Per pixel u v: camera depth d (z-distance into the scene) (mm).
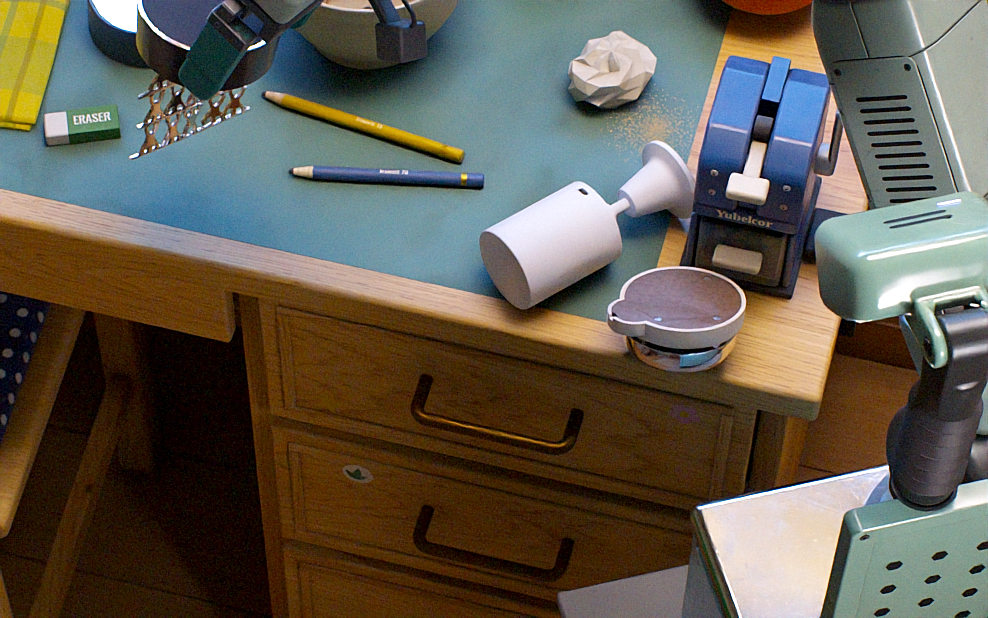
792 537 1726
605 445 2032
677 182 1945
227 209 1984
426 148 2011
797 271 1947
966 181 1465
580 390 1982
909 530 1392
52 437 2757
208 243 1966
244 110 1915
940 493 1373
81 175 2001
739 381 1902
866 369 2817
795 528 1730
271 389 2092
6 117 2024
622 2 2107
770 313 1935
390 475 2149
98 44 2067
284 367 2056
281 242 1967
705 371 1906
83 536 2509
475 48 2078
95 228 1973
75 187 1994
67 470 2734
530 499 2118
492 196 1994
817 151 1903
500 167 2010
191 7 1804
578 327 1926
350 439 2131
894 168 1483
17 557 2675
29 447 2204
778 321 1931
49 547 2682
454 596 2279
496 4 2104
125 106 2040
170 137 1879
